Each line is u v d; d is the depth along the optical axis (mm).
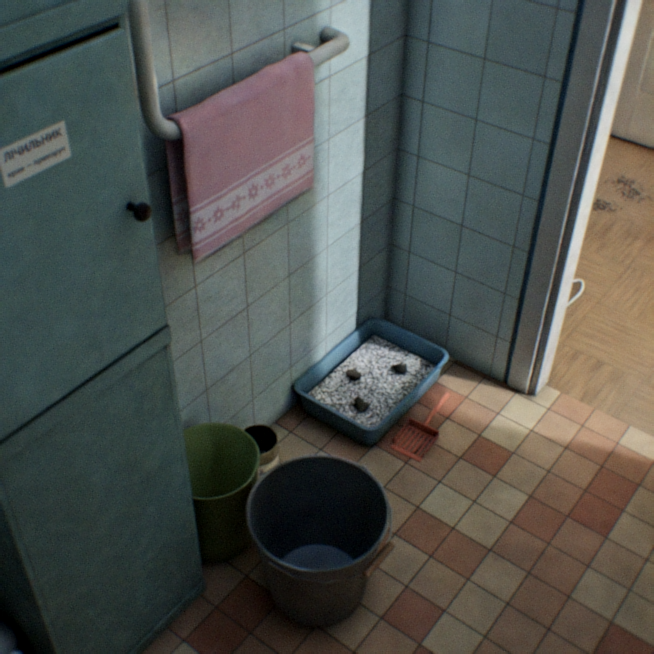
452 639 1852
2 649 1612
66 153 1105
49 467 1348
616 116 3508
